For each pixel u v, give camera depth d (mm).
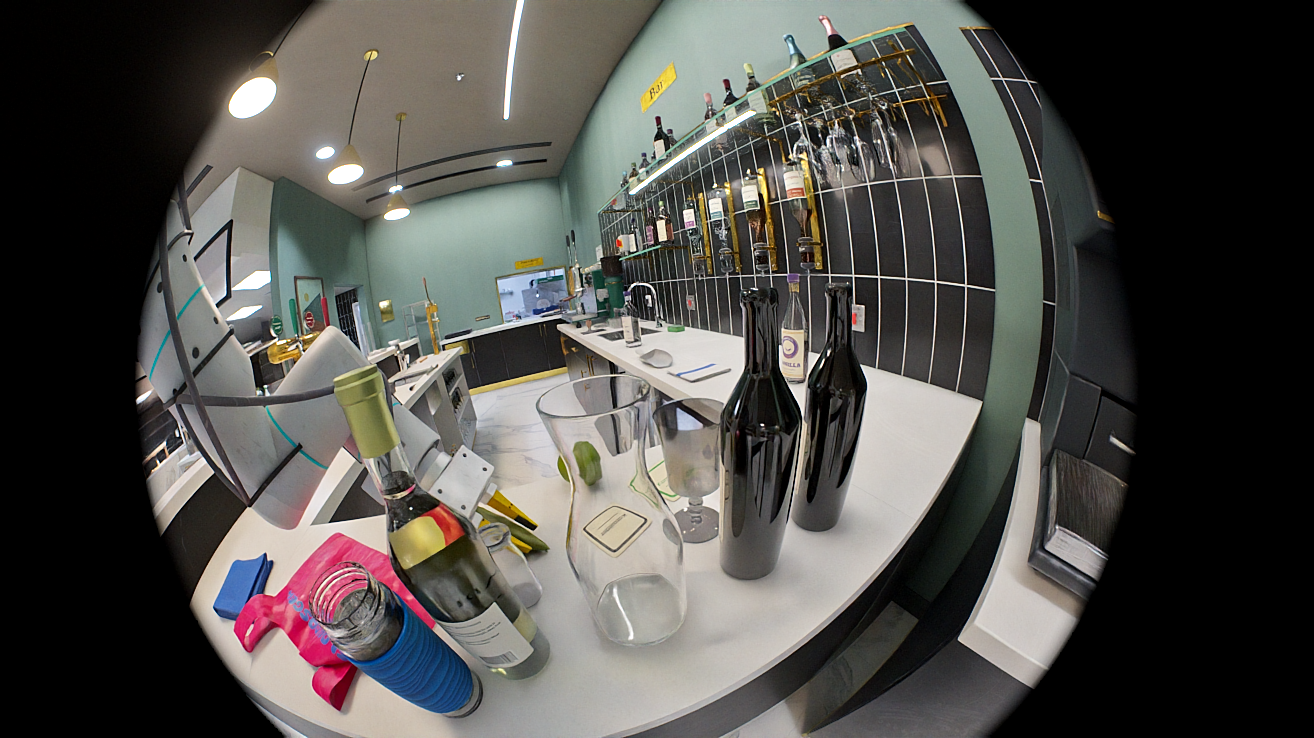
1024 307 305
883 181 592
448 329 4336
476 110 1897
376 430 130
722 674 186
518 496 494
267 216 1064
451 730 110
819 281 965
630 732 148
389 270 3687
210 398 56
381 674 87
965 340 507
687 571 318
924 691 129
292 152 876
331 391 174
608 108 2076
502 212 4194
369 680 125
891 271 688
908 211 560
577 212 3727
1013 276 317
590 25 1113
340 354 202
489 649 161
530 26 995
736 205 1230
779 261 1115
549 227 4550
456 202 3848
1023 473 222
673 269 1908
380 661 90
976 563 269
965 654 101
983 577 173
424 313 4113
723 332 1602
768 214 1068
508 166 3394
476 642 155
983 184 298
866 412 591
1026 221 218
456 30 779
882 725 162
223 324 77
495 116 2119
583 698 173
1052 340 230
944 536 584
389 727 79
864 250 754
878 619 707
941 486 328
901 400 603
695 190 1458
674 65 1160
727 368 990
